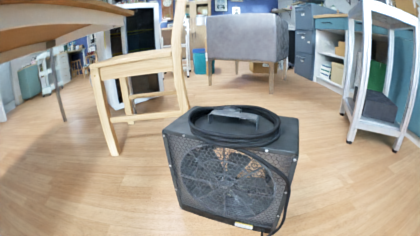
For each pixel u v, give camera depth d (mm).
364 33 572
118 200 545
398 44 711
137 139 945
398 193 411
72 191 538
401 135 597
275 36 1370
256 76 2305
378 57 1377
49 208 417
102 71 646
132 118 757
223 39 1619
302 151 798
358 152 728
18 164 588
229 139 324
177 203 558
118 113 1302
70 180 594
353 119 750
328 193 538
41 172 592
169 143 437
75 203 486
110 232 413
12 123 1174
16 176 494
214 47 1702
